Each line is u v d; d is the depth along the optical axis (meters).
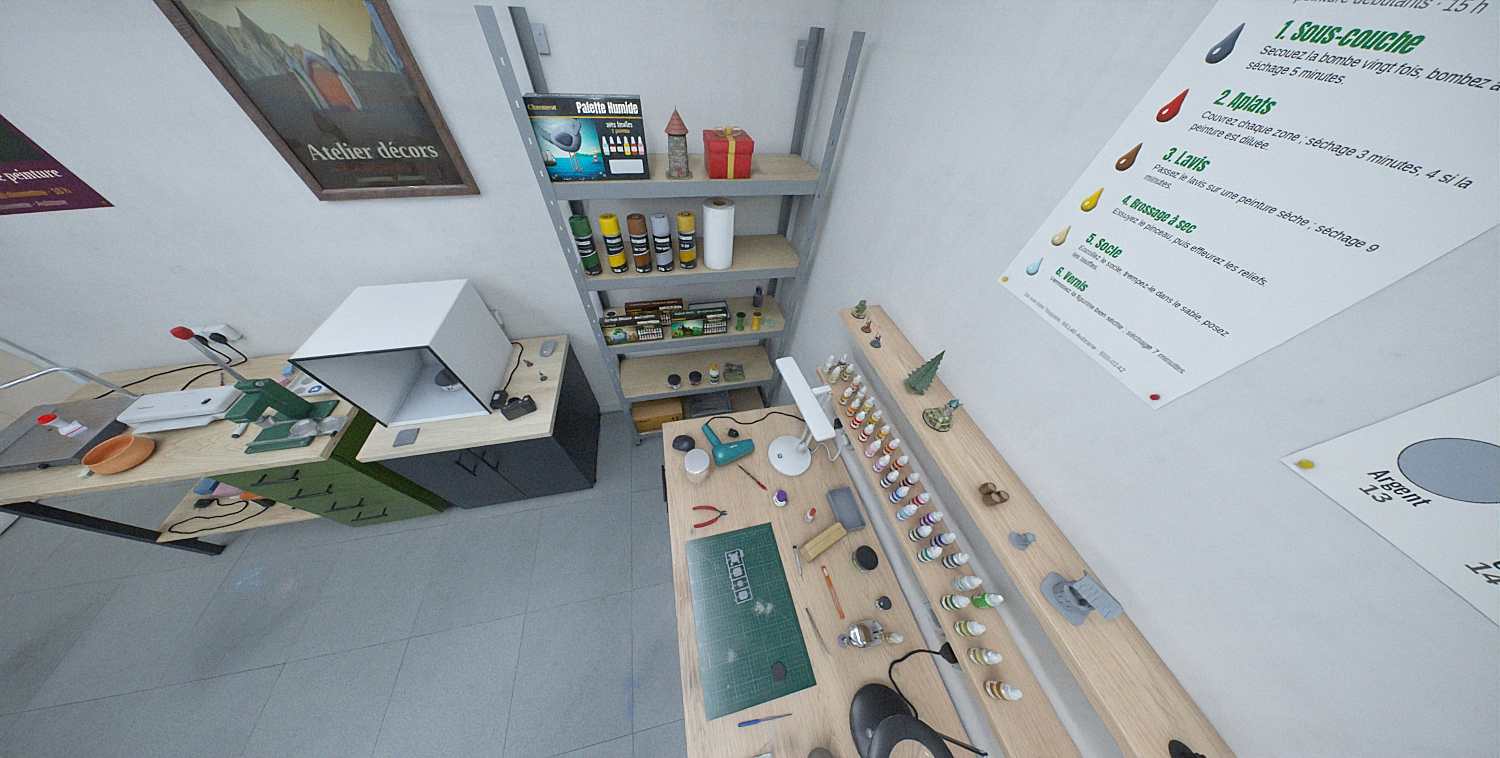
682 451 1.234
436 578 1.530
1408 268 0.244
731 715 0.774
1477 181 0.214
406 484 1.448
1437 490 0.241
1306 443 0.301
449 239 1.200
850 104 0.945
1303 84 0.277
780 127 1.149
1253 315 0.322
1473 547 0.229
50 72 0.703
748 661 0.840
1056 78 0.460
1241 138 0.315
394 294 1.162
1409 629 0.257
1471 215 0.218
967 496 0.560
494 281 1.362
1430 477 0.244
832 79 1.018
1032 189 0.511
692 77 0.996
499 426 1.270
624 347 1.404
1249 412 0.333
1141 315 0.406
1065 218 0.473
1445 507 0.239
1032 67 0.487
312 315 1.301
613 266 1.141
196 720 1.164
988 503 0.543
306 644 1.338
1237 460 0.344
